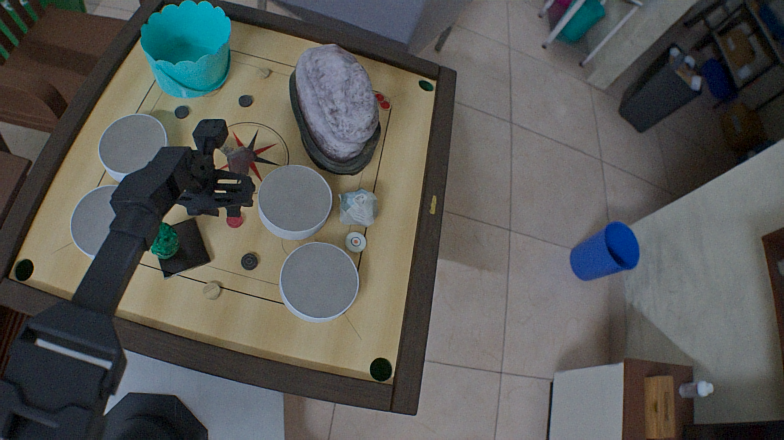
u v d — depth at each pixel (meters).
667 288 1.448
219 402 0.651
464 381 1.424
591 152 2.114
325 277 0.701
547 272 1.714
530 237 1.756
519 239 1.734
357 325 0.728
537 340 1.574
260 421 0.660
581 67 2.426
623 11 2.092
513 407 1.437
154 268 0.654
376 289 0.764
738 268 1.144
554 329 1.617
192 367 0.599
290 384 0.637
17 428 0.235
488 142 1.893
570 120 2.162
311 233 0.750
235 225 0.720
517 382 1.480
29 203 0.597
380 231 0.812
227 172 0.597
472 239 1.661
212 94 0.816
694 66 2.094
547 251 1.756
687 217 1.429
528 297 1.637
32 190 0.607
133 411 0.590
